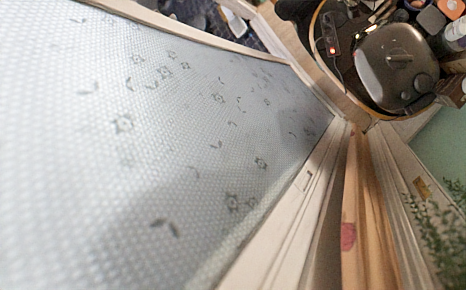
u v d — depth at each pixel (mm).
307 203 310
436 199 322
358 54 558
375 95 523
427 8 651
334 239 222
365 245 165
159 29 306
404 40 556
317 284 103
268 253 128
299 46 1529
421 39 567
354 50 617
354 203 280
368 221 253
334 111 1355
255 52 897
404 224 279
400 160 647
